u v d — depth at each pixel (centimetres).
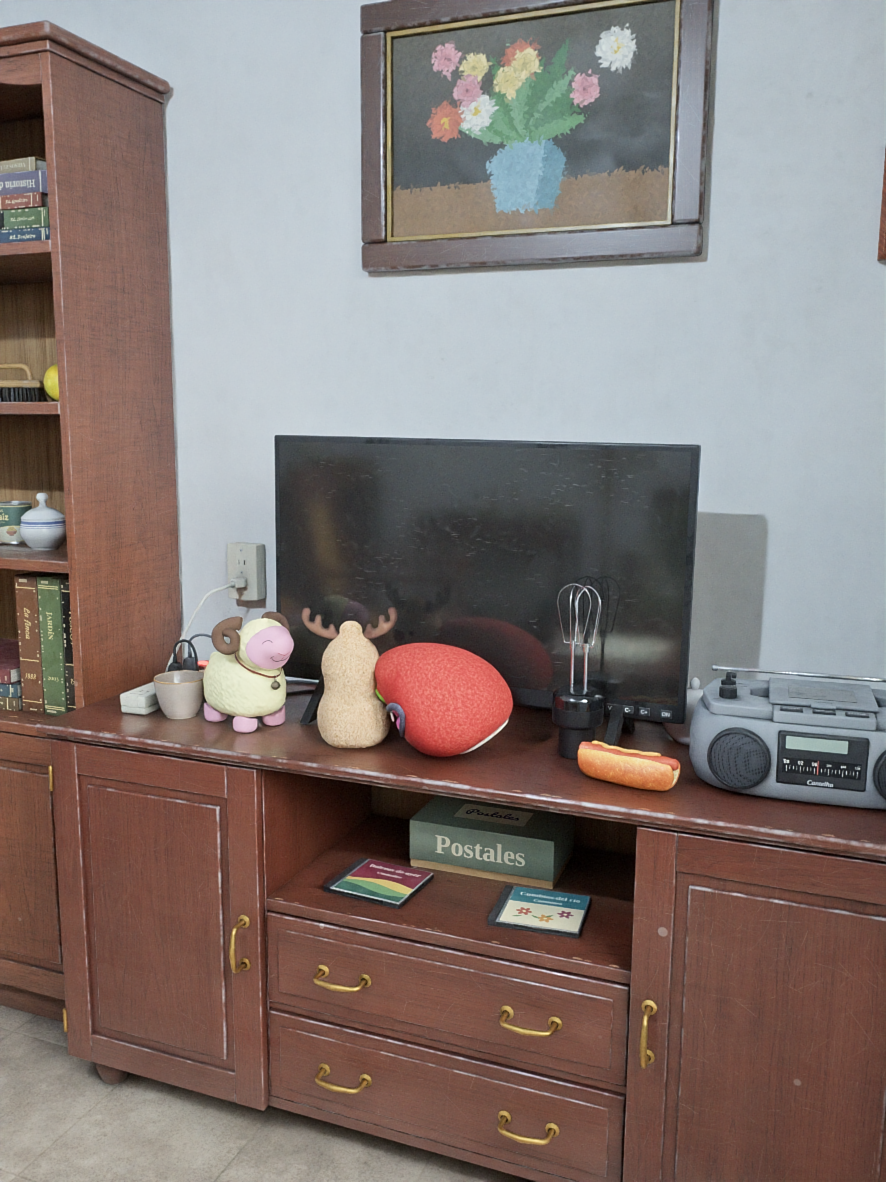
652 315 173.3
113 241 189.3
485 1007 152.5
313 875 173.8
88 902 177.8
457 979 153.6
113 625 196.5
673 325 172.3
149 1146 171.4
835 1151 135.2
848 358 163.2
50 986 201.5
